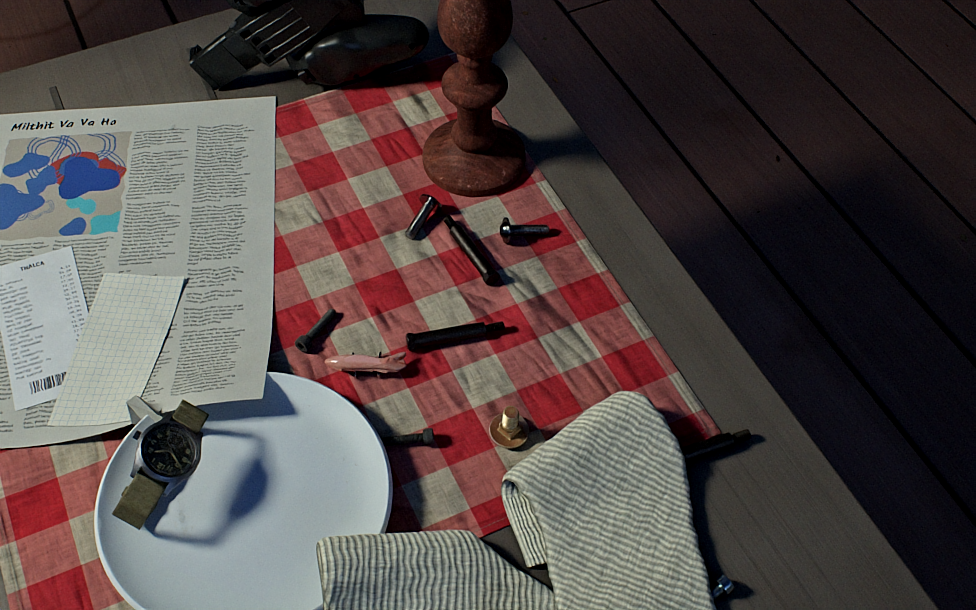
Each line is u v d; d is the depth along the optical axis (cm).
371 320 74.9
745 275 149.1
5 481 67.6
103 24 179.4
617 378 72.2
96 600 63.1
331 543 60.5
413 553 61.7
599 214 80.8
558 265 77.8
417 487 67.4
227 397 68.2
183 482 66.8
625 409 67.9
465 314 75.3
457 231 78.4
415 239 79.2
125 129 85.7
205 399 68.2
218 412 69.5
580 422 67.8
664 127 165.9
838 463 132.1
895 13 182.0
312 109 87.1
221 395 68.4
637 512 65.5
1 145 84.6
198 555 64.0
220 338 73.4
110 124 86.0
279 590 62.6
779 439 69.7
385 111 87.0
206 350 72.6
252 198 81.4
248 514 65.5
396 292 76.3
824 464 68.6
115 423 68.9
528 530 65.3
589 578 63.1
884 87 171.4
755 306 146.0
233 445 68.3
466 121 79.5
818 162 161.7
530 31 178.8
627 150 163.0
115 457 66.6
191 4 182.5
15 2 182.6
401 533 62.9
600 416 67.8
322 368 72.6
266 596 62.4
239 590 62.7
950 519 127.8
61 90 88.4
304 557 63.9
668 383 72.0
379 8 94.7
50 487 67.3
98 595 63.3
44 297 75.8
